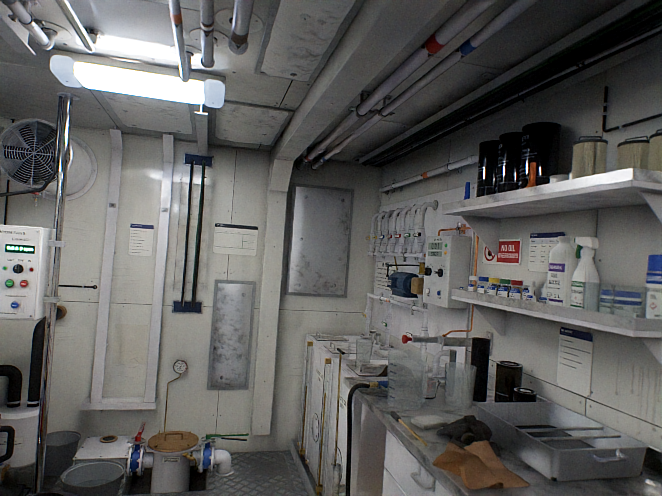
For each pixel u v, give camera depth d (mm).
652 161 1255
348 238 3542
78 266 3079
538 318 1815
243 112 2389
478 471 1172
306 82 1961
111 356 3132
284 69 1806
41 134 2874
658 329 1156
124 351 3151
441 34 1305
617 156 1372
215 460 2978
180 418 3246
